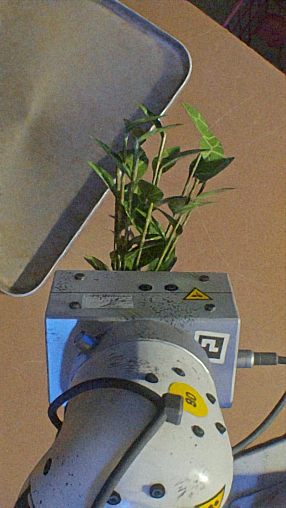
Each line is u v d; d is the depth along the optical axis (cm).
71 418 31.9
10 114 70.9
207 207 69.8
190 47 70.1
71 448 29.9
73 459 29.4
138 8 70.5
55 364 39.6
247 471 68.2
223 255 69.6
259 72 69.7
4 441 70.6
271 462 68.0
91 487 28.4
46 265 70.4
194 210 69.9
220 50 69.9
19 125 70.8
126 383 30.1
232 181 69.7
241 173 69.6
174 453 28.3
